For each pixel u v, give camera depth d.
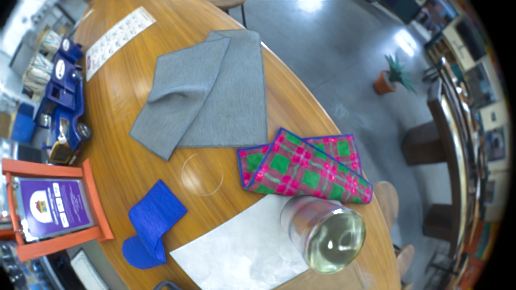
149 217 0.202
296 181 0.210
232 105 0.247
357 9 1.784
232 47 0.268
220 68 0.260
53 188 0.123
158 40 0.280
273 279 0.201
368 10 1.826
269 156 0.227
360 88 1.428
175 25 0.288
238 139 0.238
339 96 1.404
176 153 0.237
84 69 0.281
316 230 0.114
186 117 0.238
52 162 0.158
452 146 0.514
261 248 0.212
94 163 0.233
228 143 0.238
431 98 0.654
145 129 0.242
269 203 0.224
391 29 1.756
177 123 0.236
